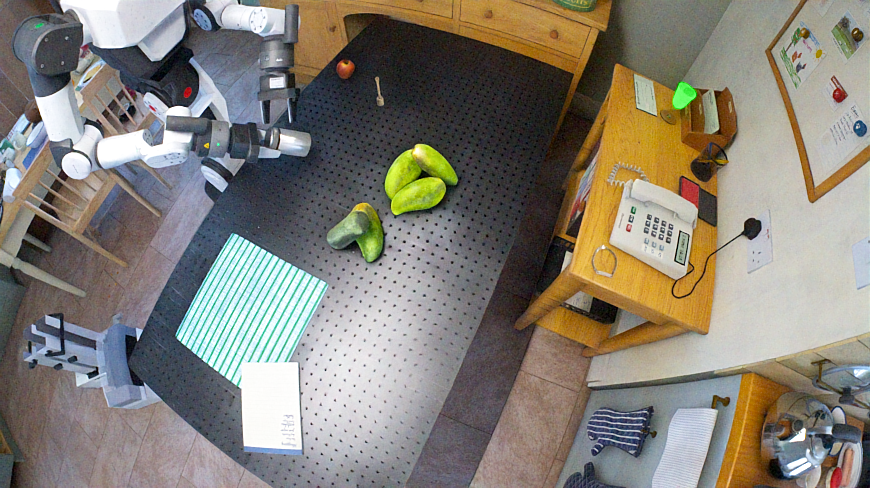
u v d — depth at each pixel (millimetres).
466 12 1221
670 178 882
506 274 1591
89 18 339
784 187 578
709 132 867
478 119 1017
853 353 316
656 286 761
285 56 711
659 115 977
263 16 632
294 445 673
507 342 1479
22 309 1388
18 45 252
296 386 722
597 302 1359
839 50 366
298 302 802
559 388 1406
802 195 509
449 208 902
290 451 667
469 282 832
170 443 1233
